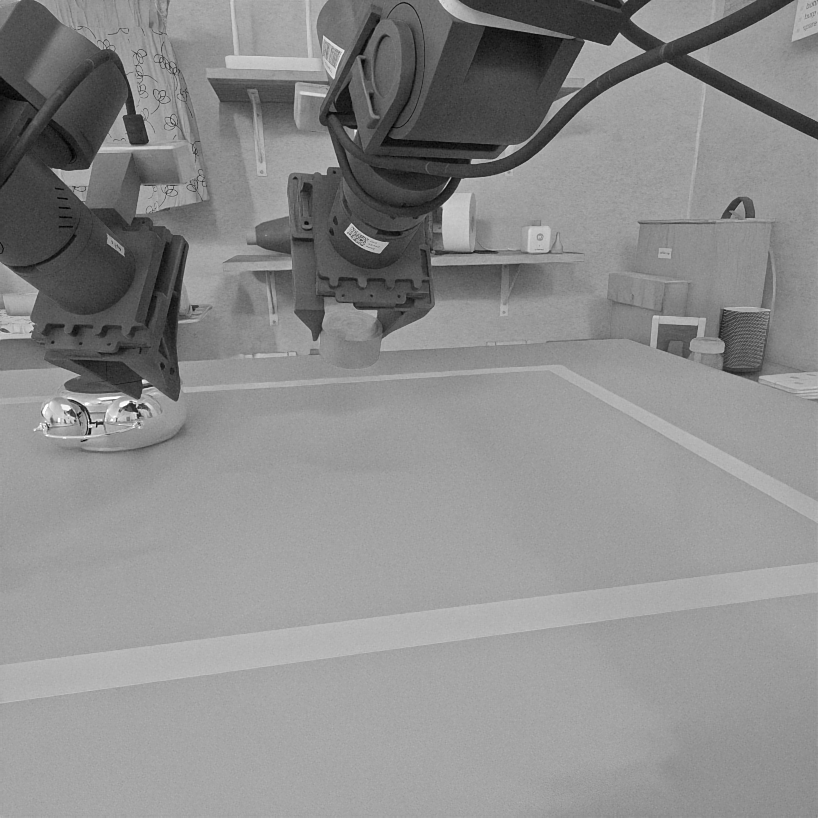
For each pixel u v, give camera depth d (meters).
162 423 0.569
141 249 0.398
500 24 0.233
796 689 0.277
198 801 0.227
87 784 0.235
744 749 0.246
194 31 1.334
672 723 0.259
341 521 0.438
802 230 1.302
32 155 0.309
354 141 0.325
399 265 0.422
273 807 0.224
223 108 1.387
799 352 1.331
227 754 0.247
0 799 0.229
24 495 0.489
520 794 0.228
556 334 1.699
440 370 0.882
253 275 1.505
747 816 0.219
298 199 0.431
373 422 0.655
